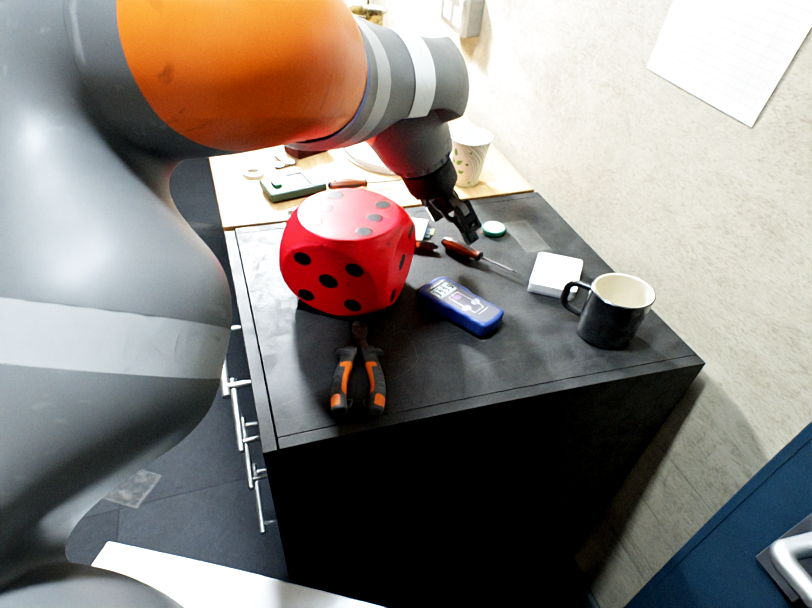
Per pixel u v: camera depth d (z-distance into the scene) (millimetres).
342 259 778
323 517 868
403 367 806
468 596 1361
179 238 332
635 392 846
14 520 291
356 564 1036
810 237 680
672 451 978
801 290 703
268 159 1237
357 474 802
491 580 1323
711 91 767
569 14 1018
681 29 797
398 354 824
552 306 913
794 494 555
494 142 1364
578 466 991
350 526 917
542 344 849
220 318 339
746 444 829
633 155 923
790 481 556
